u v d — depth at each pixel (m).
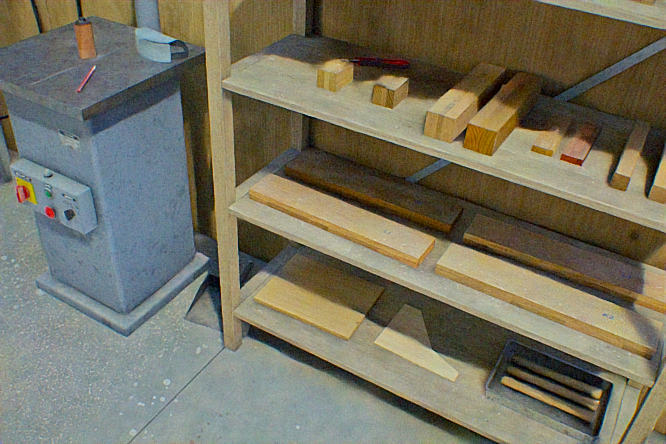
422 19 1.783
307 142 2.197
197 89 2.361
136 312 2.318
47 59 1.954
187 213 2.409
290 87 1.646
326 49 1.870
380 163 2.106
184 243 2.458
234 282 2.085
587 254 1.754
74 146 1.922
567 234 1.886
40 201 2.067
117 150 1.971
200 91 2.358
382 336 2.080
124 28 2.196
